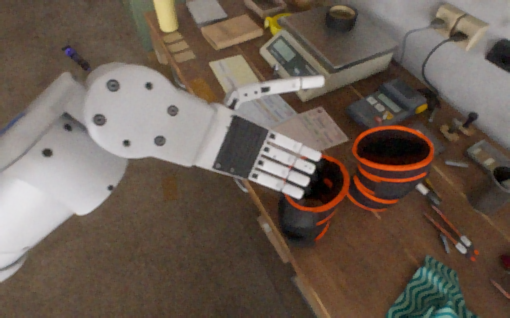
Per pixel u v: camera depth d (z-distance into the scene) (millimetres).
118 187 1755
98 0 2957
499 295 637
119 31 2653
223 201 1713
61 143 265
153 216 1655
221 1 1301
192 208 1686
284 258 1299
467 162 833
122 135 268
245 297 1428
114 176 300
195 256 1534
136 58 2437
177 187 1761
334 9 1013
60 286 1438
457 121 829
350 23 973
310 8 1196
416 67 1047
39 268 1485
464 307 593
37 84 2247
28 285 1441
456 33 825
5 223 276
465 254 678
